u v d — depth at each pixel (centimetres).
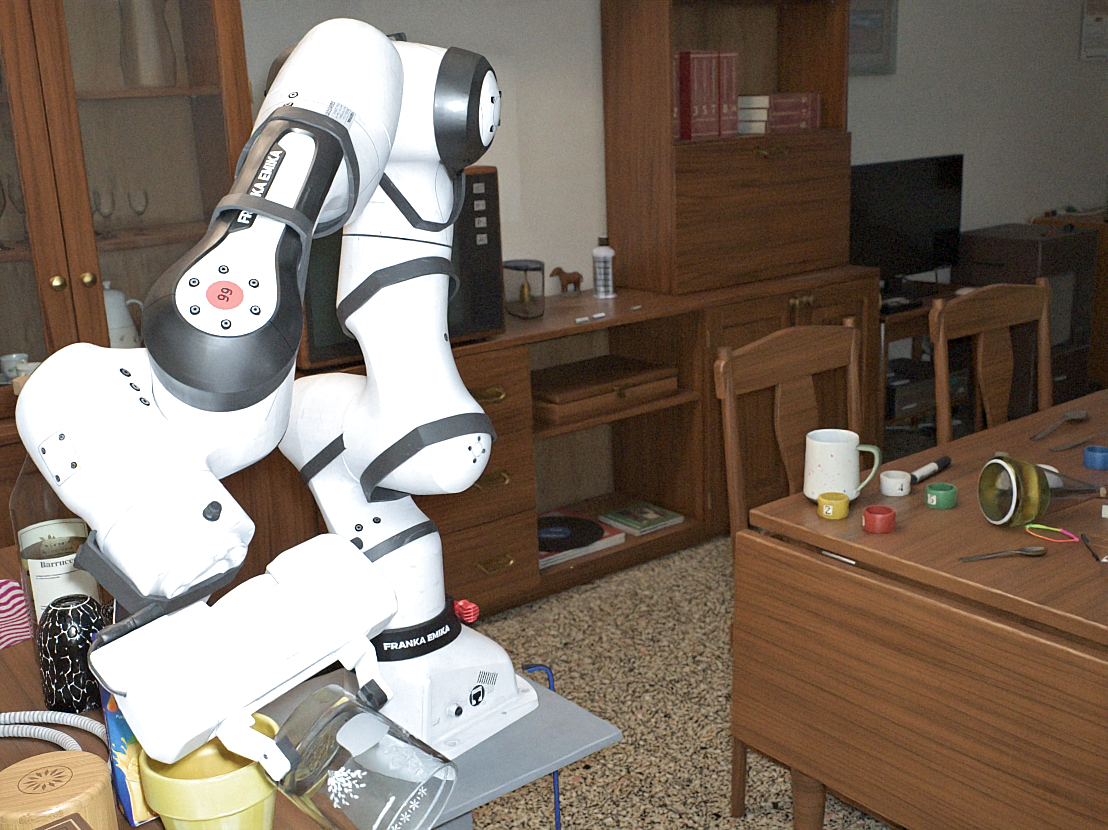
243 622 78.4
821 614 176.9
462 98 108.1
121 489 78.7
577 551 352.3
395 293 118.1
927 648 162.7
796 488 233.7
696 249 368.8
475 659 130.7
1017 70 508.4
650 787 252.0
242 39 271.5
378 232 117.8
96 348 84.6
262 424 83.7
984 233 484.6
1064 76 530.4
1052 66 523.4
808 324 387.0
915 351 484.4
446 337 121.8
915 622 163.6
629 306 353.6
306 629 80.1
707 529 384.4
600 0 368.8
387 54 101.7
